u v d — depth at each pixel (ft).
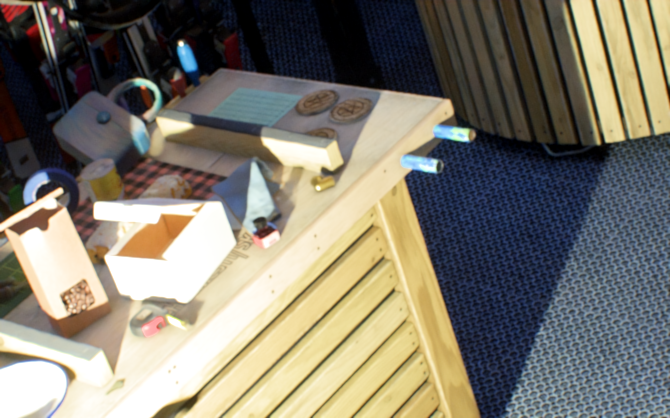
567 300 14.030
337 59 17.963
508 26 15.081
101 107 12.245
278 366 10.972
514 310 14.113
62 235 10.281
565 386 13.100
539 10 14.802
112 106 12.243
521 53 15.184
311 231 10.769
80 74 16.900
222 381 10.547
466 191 15.926
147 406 9.927
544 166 15.854
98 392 9.961
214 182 11.644
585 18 14.697
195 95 12.905
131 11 4.381
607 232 14.627
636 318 13.499
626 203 14.935
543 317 13.910
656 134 15.709
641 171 15.251
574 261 14.451
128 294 10.701
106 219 11.359
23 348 10.365
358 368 11.621
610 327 13.528
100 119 12.125
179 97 13.025
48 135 19.743
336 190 11.070
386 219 11.424
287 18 20.395
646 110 15.203
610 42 14.779
